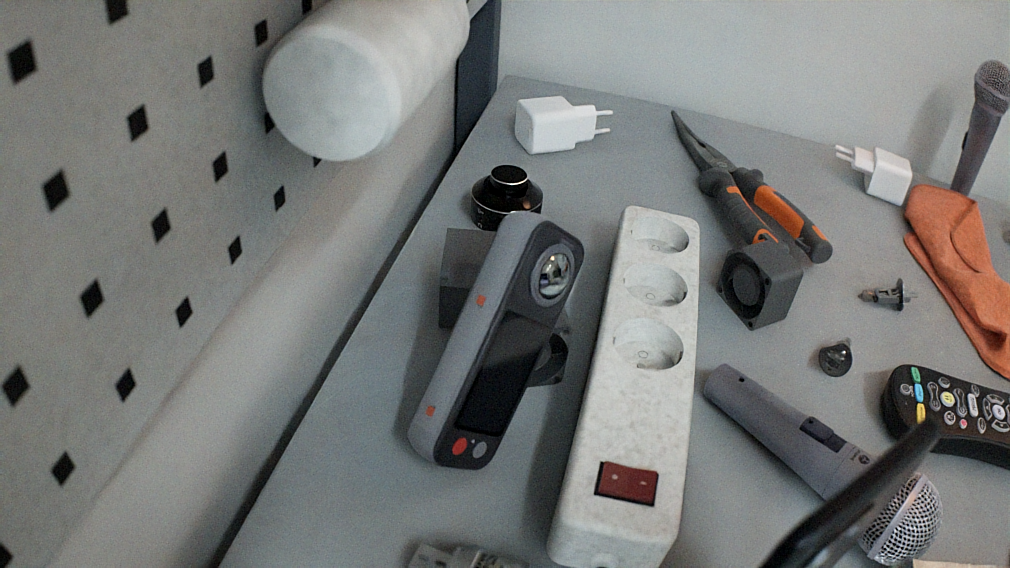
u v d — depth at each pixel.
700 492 0.322
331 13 0.240
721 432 0.351
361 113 0.244
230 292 0.275
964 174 0.507
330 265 0.461
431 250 0.473
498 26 0.626
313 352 0.464
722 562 0.290
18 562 0.169
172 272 0.232
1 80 0.138
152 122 0.202
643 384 0.328
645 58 0.659
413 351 0.402
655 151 0.584
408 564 0.298
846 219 0.513
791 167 0.575
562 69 0.699
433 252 0.471
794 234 0.467
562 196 0.525
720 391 0.354
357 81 0.237
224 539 0.381
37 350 0.171
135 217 0.205
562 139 0.565
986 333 0.397
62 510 0.189
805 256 0.472
